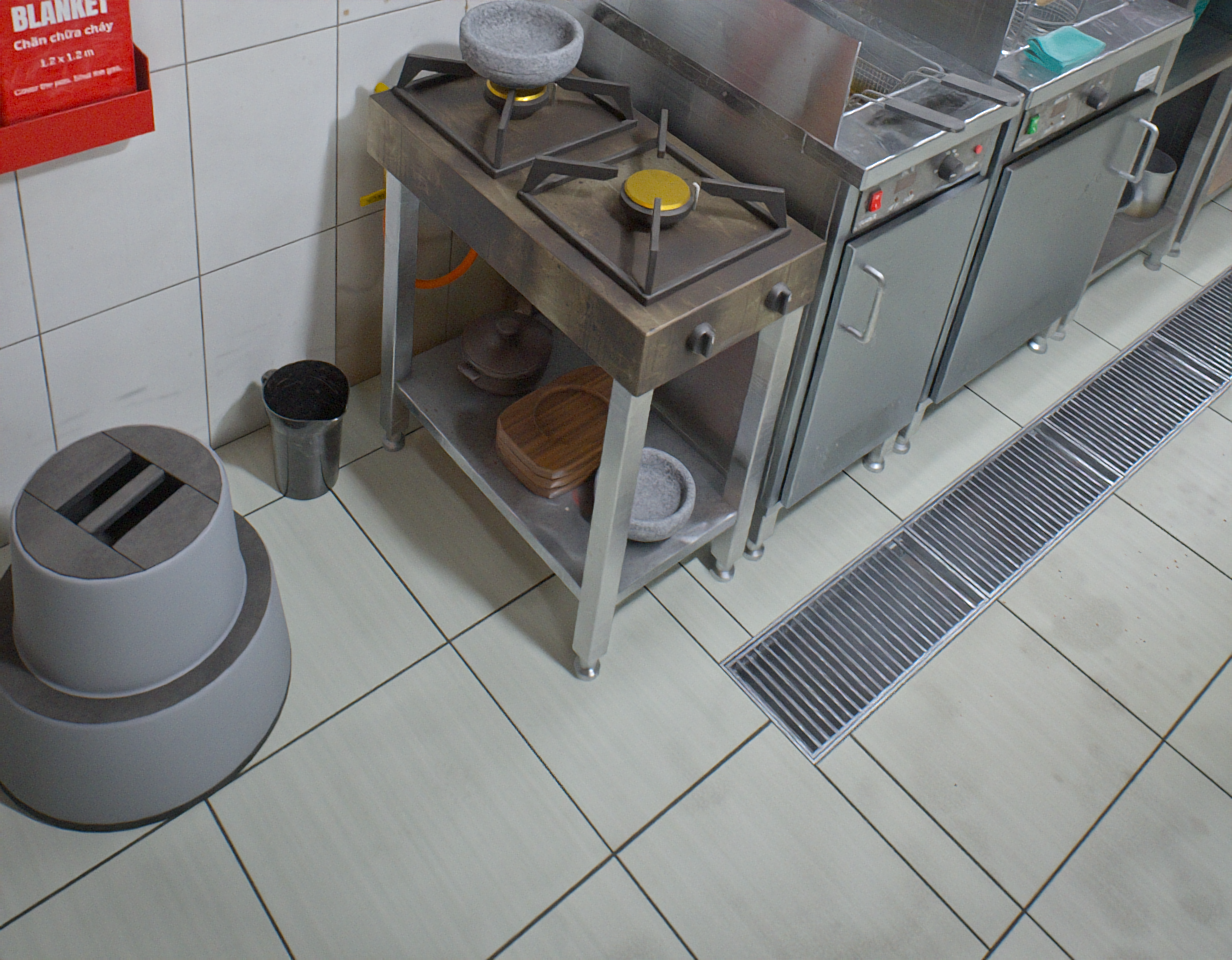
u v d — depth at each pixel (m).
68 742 1.558
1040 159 2.098
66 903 1.551
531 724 1.826
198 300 2.023
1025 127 2.037
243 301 2.090
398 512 2.130
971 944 1.634
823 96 1.712
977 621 2.076
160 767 1.606
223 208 1.973
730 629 2.006
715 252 1.695
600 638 1.852
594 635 1.834
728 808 1.753
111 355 1.955
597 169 1.712
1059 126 2.135
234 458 2.189
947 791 1.813
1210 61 2.627
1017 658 2.023
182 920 1.550
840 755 1.842
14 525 1.559
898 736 1.879
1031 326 2.465
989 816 1.787
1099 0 2.348
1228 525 2.329
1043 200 2.196
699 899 1.643
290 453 2.063
